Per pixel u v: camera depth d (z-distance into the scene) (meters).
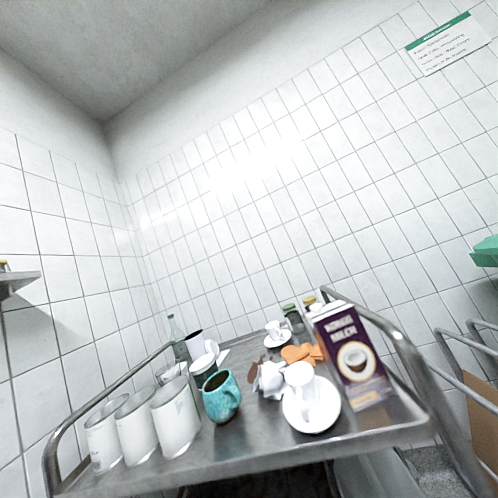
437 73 0.765
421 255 0.730
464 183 0.713
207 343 0.740
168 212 1.043
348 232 0.803
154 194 1.077
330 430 0.283
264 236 0.894
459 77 0.744
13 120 0.703
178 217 1.024
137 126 1.150
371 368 0.305
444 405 0.229
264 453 0.267
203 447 0.347
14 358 0.465
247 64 0.990
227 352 0.757
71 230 0.738
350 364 0.307
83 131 1.034
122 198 1.109
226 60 1.025
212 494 0.689
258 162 0.931
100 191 0.968
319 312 0.345
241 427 0.357
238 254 0.920
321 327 0.319
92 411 0.566
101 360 0.646
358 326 0.316
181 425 0.370
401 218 0.757
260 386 0.395
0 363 0.442
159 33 0.929
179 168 1.047
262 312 0.868
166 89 1.115
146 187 1.095
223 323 0.912
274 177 0.905
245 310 0.889
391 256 0.755
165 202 1.053
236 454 0.307
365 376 0.303
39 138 0.772
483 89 0.722
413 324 0.719
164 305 1.005
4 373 0.442
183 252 0.999
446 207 0.722
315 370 0.431
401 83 0.796
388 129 0.794
